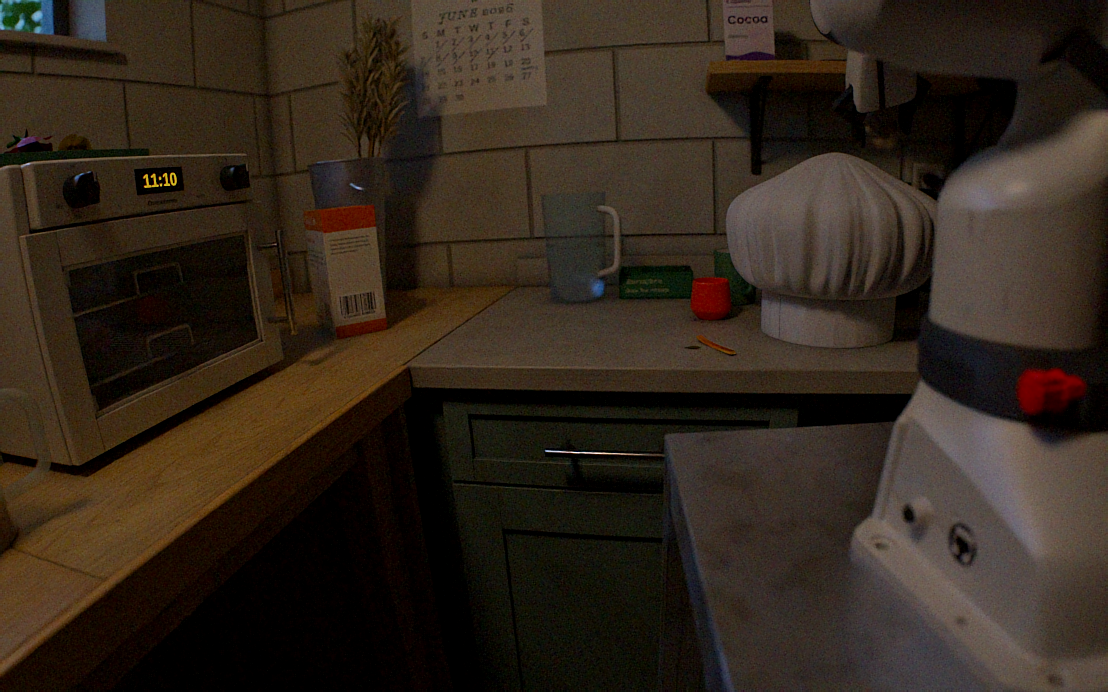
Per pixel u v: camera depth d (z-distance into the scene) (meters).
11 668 0.256
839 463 0.461
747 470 0.464
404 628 0.867
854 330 0.770
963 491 0.280
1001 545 0.251
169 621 0.442
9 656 0.262
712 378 0.735
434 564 1.660
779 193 0.754
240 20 1.227
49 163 0.444
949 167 1.116
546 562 0.893
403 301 1.271
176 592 0.398
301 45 1.313
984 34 0.236
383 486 0.821
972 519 0.273
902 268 0.702
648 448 0.808
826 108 1.139
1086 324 0.250
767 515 0.399
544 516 0.861
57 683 0.285
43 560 0.361
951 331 0.300
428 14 1.237
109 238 0.522
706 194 1.241
